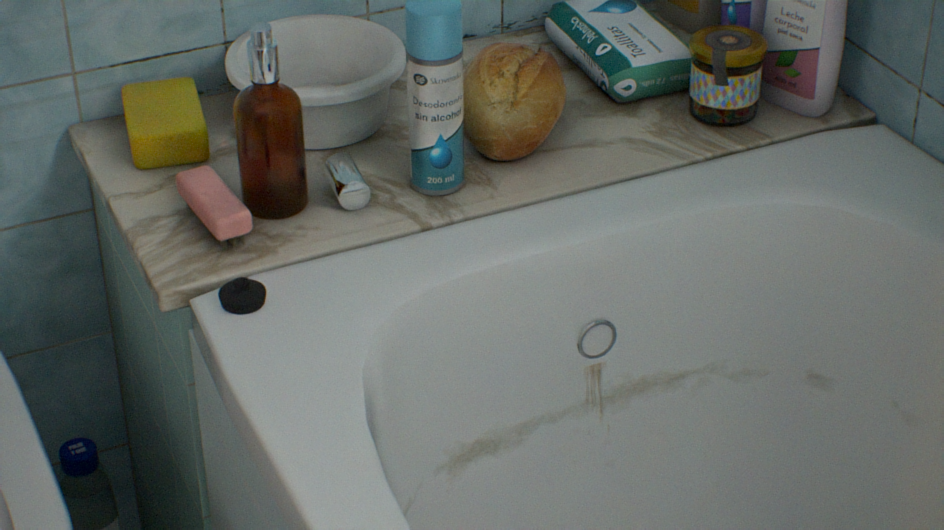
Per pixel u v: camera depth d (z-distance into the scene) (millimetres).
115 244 1667
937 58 1567
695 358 1595
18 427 1545
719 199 1543
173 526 1751
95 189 1699
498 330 1491
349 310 1408
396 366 1423
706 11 1792
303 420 1291
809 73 1635
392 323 1413
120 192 1567
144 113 1616
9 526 1474
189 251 1484
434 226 1516
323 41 1707
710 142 1626
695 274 1554
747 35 1638
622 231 1511
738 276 1569
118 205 1548
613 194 1552
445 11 1463
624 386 1576
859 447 1615
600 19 1746
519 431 1546
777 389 1626
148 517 1901
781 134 1637
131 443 1888
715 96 1629
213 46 1698
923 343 1526
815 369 1608
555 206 1536
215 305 1417
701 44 1624
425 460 1494
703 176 1575
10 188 1686
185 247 1490
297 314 1404
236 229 1468
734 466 1650
